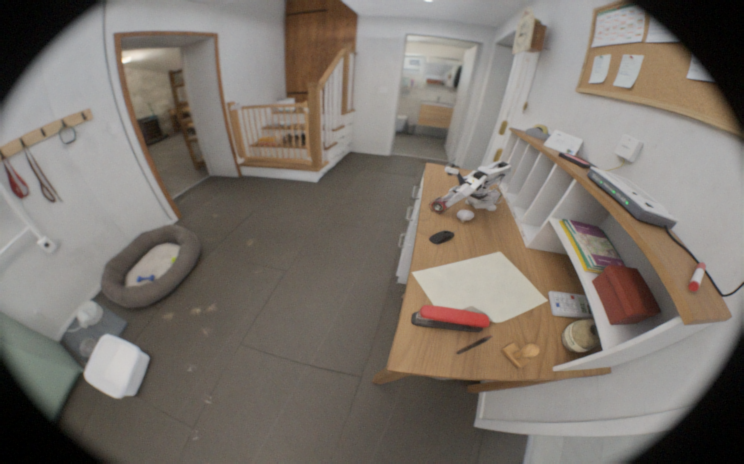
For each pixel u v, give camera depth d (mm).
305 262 1482
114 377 630
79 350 665
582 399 320
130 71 2733
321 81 1703
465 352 383
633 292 256
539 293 499
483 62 1872
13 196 415
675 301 141
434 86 3674
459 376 341
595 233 459
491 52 1746
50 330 609
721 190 138
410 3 1189
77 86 521
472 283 528
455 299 490
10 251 423
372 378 896
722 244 137
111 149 978
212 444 506
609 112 453
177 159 3071
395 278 1411
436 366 361
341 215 1921
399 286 1361
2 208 357
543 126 707
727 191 124
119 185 1137
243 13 1224
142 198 1364
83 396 446
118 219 1194
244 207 1963
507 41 1386
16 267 457
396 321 1164
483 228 713
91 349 701
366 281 1382
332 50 2080
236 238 1627
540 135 723
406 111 4091
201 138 2100
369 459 545
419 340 408
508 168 700
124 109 927
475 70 2064
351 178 2493
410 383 875
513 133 888
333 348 1020
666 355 182
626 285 270
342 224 1824
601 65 397
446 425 682
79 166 796
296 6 1576
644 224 265
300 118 2572
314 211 1950
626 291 259
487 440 587
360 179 2482
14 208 410
